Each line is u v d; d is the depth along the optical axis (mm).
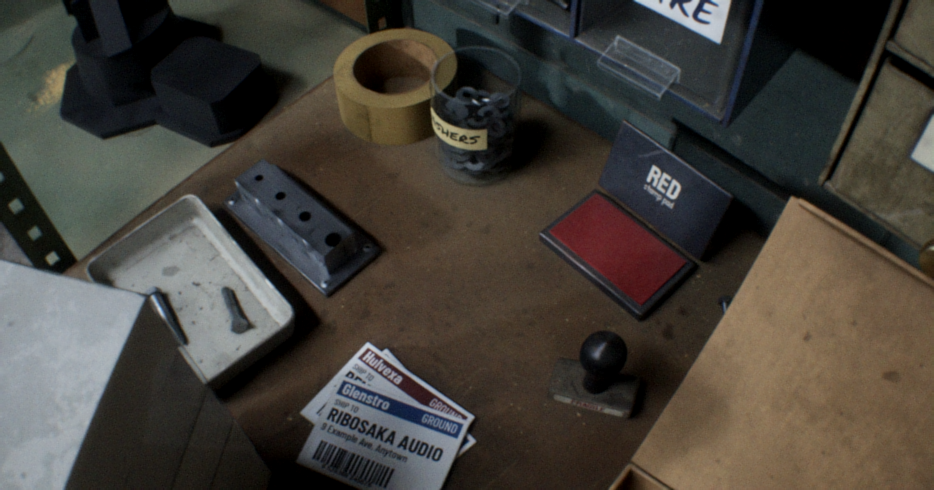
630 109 650
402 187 650
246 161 675
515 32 690
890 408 340
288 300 581
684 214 576
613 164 611
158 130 763
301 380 538
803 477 360
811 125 511
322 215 592
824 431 357
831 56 435
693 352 544
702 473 387
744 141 572
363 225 625
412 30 710
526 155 670
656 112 625
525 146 676
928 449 329
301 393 532
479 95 643
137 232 595
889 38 258
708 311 566
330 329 565
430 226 623
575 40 391
